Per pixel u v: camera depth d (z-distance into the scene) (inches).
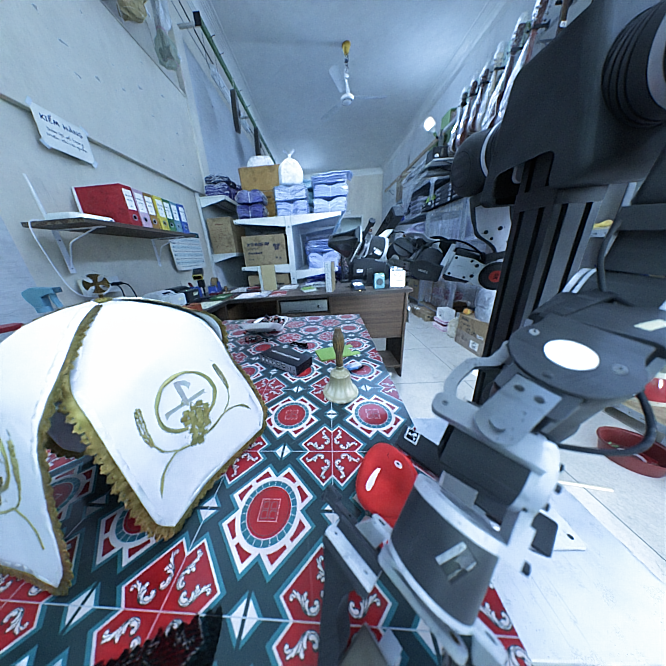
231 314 66.65
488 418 5.27
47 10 35.83
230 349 29.36
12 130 31.85
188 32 79.17
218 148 98.31
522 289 12.76
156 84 59.82
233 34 96.77
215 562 8.66
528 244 11.95
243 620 7.21
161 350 9.85
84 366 7.82
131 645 6.89
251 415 13.83
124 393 8.34
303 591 7.74
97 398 7.71
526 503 4.85
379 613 7.16
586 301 7.08
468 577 4.76
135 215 40.01
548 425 6.03
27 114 33.61
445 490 6.76
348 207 285.85
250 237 83.19
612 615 12.31
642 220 6.85
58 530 7.11
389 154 230.15
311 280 102.51
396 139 200.38
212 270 86.07
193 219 76.00
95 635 7.13
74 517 10.61
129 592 8.02
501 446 5.05
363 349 26.45
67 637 7.13
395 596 7.48
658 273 7.27
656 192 6.63
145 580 8.30
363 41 104.40
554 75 9.23
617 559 14.40
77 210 39.81
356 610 7.25
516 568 4.70
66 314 8.79
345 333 32.10
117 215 38.87
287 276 87.94
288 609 7.37
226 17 89.82
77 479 12.54
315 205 77.15
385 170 261.77
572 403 5.06
